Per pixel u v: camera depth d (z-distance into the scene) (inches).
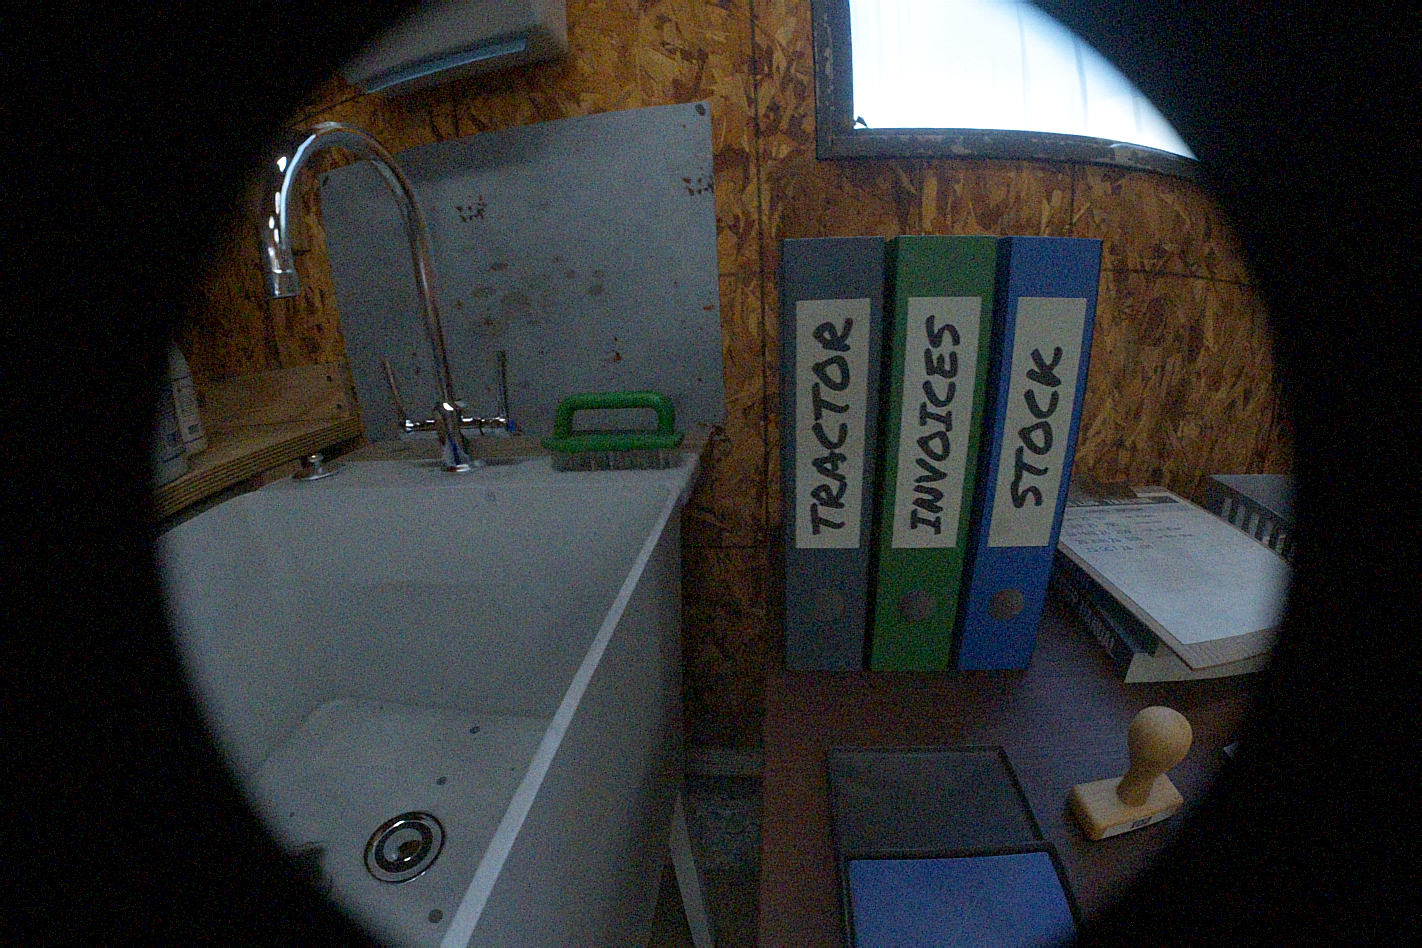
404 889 15.53
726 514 30.56
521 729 23.37
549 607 21.80
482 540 21.13
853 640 14.28
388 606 22.77
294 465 25.70
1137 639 13.04
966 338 11.13
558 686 23.08
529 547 21.00
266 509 21.83
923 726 12.50
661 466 20.97
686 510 30.71
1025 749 11.45
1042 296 10.64
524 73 22.91
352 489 21.07
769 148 23.42
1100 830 8.63
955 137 21.99
